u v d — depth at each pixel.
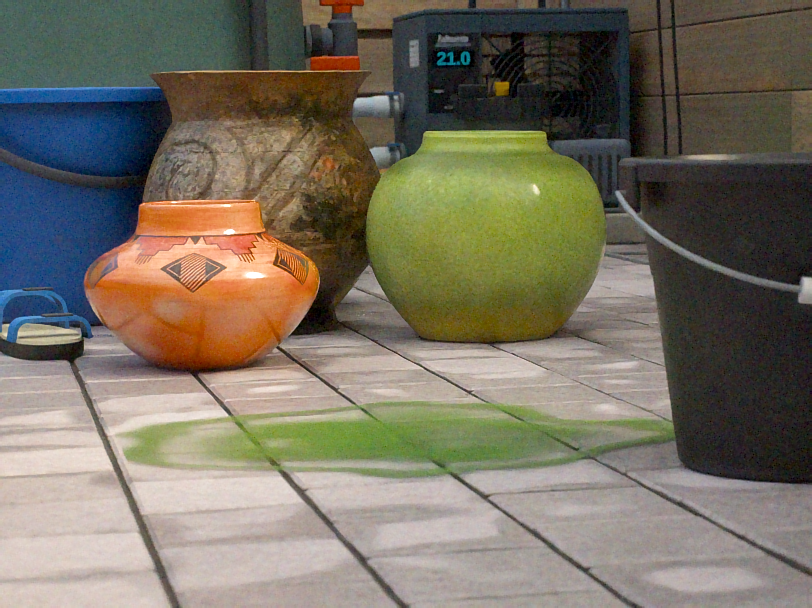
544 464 1.292
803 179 1.158
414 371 1.781
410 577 0.981
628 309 2.309
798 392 1.198
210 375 1.779
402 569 0.999
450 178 1.949
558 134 3.556
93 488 1.235
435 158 1.984
